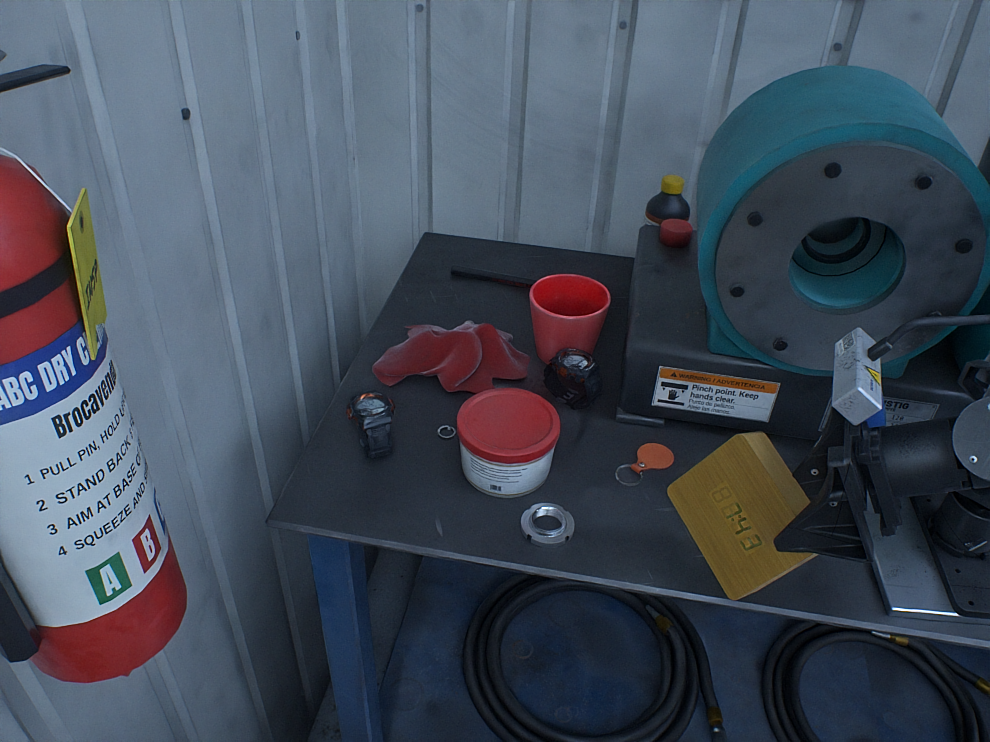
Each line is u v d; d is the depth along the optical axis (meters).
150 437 0.839
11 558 0.512
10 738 0.672
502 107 1.258
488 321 1.180
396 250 1.453
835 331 0.842
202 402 0.942
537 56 1.201
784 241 0.793
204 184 0.887
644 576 0.822
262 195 1.020
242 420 1.080
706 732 1.355
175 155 0.808
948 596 0.793
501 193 1.350
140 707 0.890
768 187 0.764
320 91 1.157
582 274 1.295
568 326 1.032
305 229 1.179
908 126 0.718
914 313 0.811
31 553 0.512
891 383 0.904
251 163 0.977
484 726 1.353
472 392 1.038
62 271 0.446
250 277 1.021
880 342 0.600
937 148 0.722
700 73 1.169
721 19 1.122
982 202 0.743
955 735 1.355
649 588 0.812
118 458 0.528
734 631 1.517
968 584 0.794
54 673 0.599
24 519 0.494
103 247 0.714
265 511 1.205
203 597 1.014
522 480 0.883
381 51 1.241
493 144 1.298
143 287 0.795
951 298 0.794
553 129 1.264
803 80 0.845
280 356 1.156
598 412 1.025
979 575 0.803
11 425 0.454
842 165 0.737
